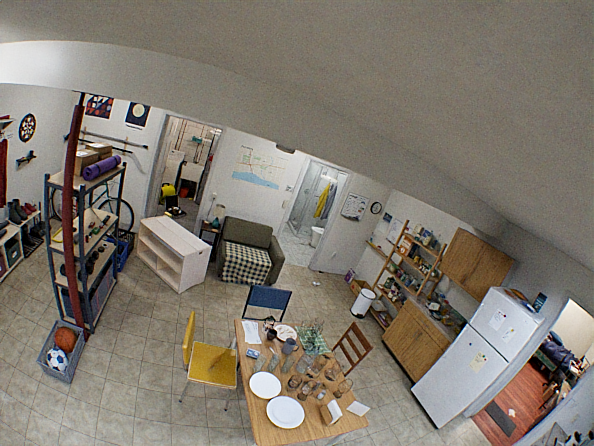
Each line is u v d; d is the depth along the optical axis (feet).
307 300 12.396
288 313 10.832
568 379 5.996
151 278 9.279
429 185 5.480
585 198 1.131
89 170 4.561
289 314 10.785
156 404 4.484
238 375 6.673
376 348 10.115
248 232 12.514
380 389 7.602
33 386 2.405
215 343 7.618
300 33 1.502
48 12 0.968
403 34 1.017
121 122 9.697
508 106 1.060
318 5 1.042
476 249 8.155
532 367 9.752
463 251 8.740
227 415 5.110
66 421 2.354
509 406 6.327
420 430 5.636
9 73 1.802
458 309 9.006
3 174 4.271
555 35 0.313
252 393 4.062
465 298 8.854
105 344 5.326
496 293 5.860
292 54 2.016
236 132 11.636
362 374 8.267
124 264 9.186
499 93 1.004
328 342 9.710
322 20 1.209
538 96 0.733
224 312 9.349
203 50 2.571
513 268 6.654
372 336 10.969
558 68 0.443
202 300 9.483
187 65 3.260
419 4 0.702
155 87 3.239
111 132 9.689
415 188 5.378
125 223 11.535
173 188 17.347
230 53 2.489
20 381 2.151
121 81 2.998
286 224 22.913
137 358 5.562
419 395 6.987
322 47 1.642
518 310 4.898
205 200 12.402
